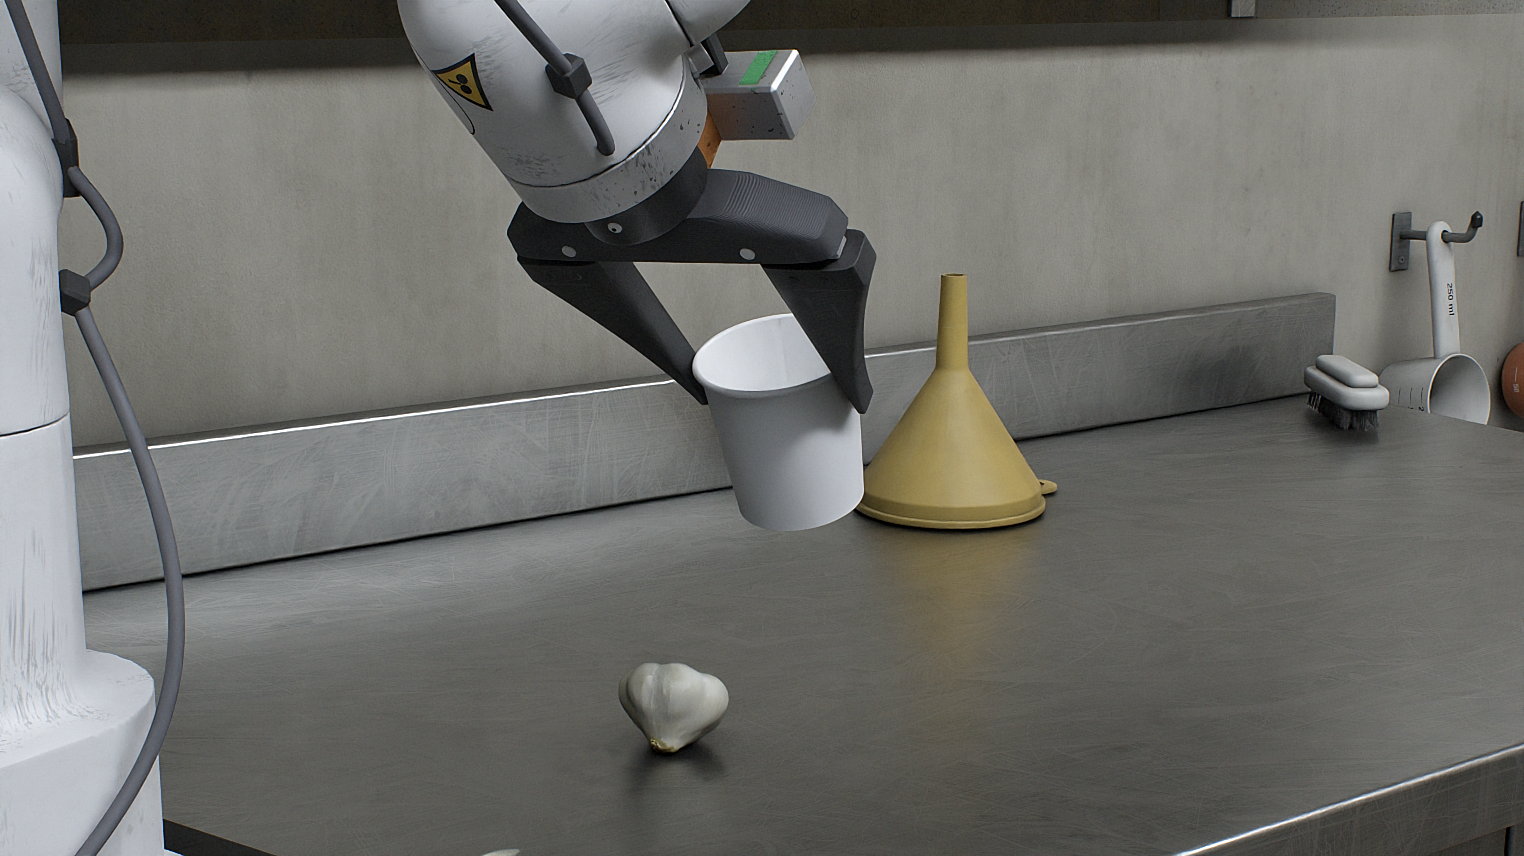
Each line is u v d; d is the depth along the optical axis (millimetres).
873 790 932
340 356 1294
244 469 1251
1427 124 1819
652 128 745
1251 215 1718
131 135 1199
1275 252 1742
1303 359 1754
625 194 756
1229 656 1110
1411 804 948
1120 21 1602
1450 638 1141
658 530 1346
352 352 1298
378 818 900
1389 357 1846
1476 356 1913
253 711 1025
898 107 1499
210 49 1215
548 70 707
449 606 1189
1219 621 1168
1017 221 1580
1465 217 1870
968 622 1165
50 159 732
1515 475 1496
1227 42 1668
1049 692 1055
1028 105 1566
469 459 1334
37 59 755
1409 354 1861
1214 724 1013
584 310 881
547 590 1220
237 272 1248
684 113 757
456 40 700
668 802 918
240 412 1265
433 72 719
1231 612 1184
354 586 1226
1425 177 1830
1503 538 1336
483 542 1318
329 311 1285
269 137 1244
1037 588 1227
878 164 1498
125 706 734
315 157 1262
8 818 683
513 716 1020
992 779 944
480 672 1081
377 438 1296
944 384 1373
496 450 1344
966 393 1371
